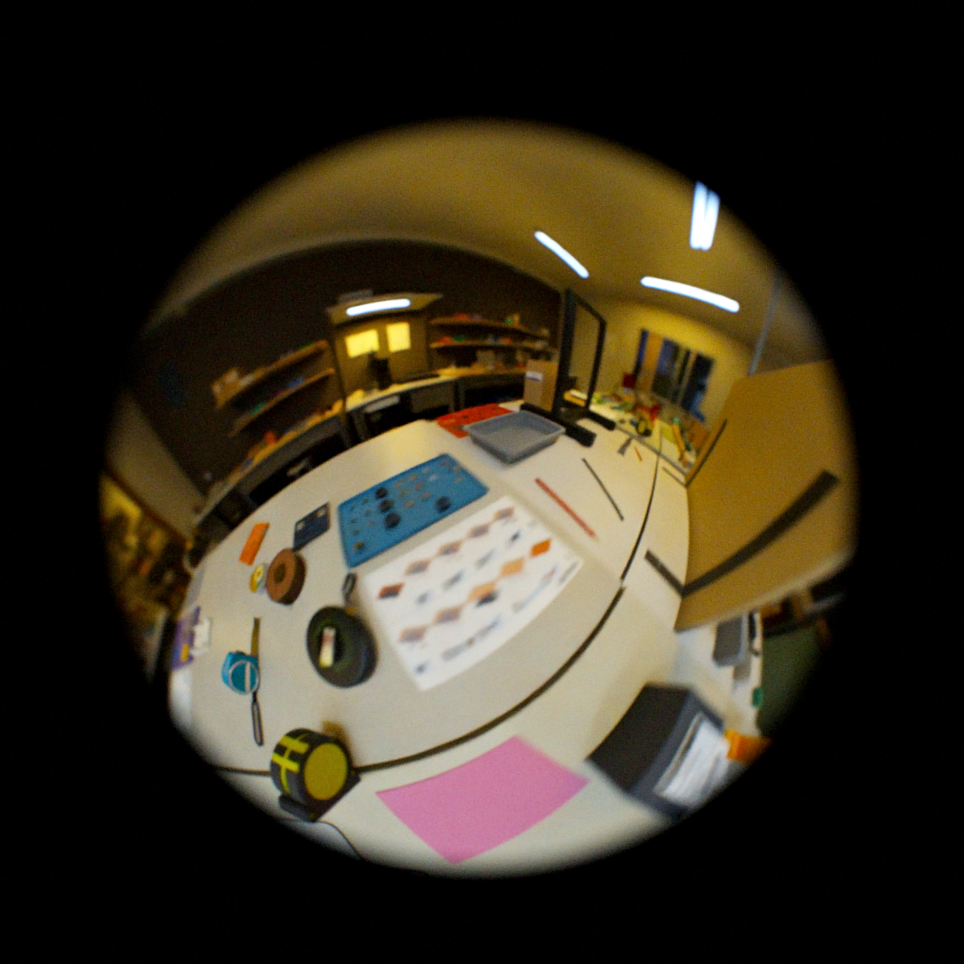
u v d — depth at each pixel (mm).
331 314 508
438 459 352
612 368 1958
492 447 361
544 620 156
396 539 216
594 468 379
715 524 128
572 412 551
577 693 85
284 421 931
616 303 1051
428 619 158
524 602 172
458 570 201
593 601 163
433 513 259
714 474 174
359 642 110
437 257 632
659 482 353
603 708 60
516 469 368
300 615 122
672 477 378
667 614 128
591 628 139
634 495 315
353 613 138
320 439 968
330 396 1189
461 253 664
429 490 292
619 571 202
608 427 573
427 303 968
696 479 274
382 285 674
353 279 455
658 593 158
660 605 144
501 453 364
